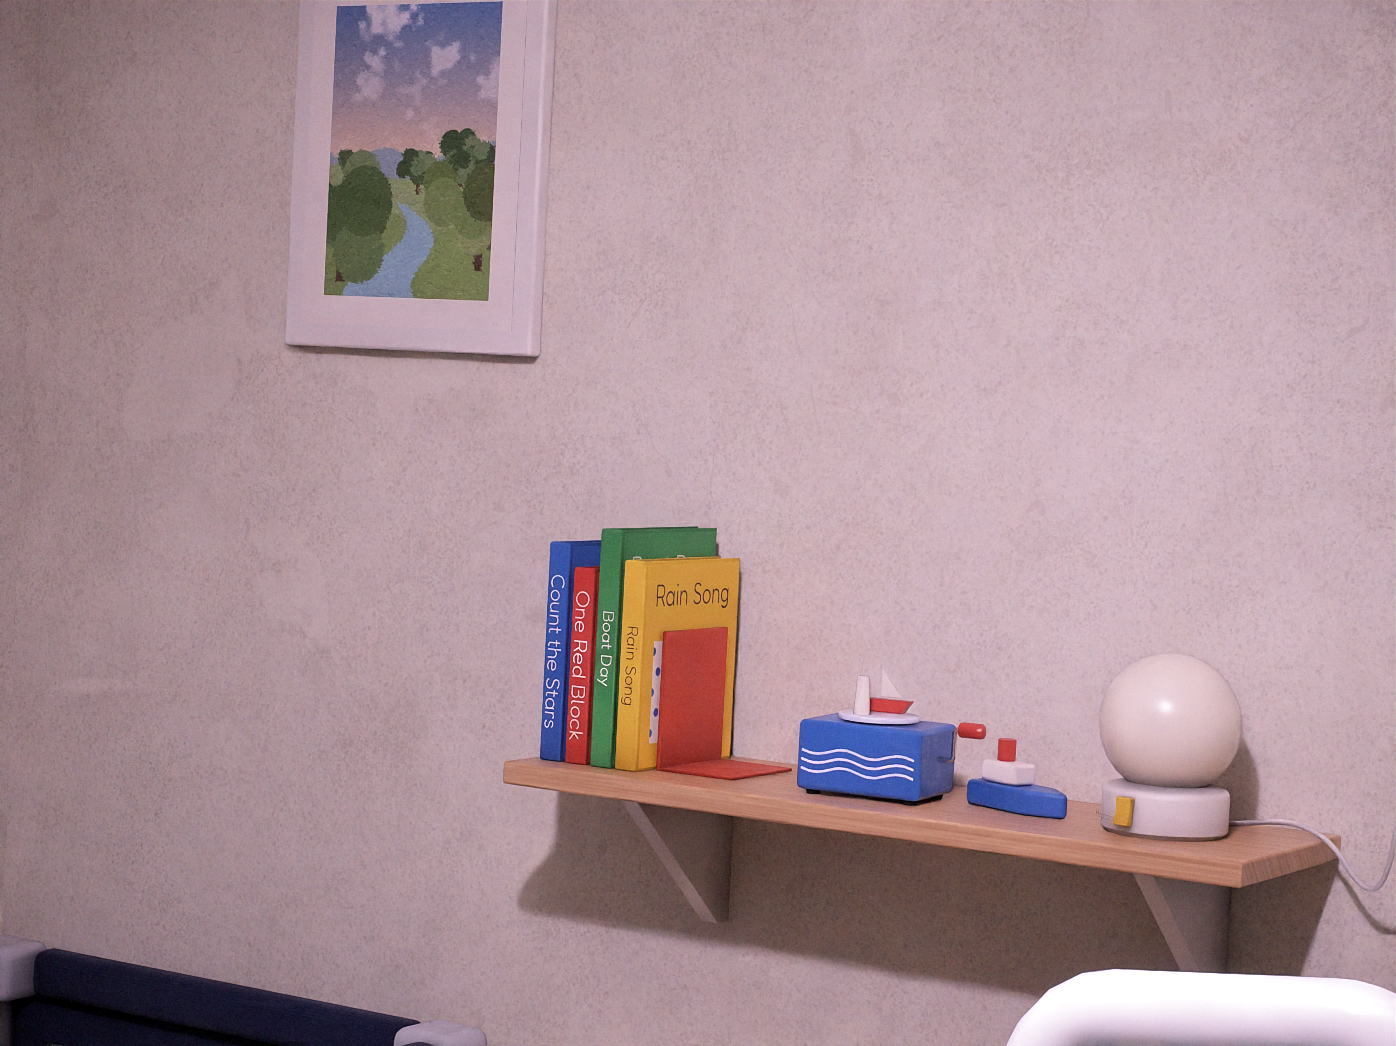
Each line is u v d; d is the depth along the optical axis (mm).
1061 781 2545
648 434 2765
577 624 2596
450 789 2893
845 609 2656
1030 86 2552
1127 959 2515
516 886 2852
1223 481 2463
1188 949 2396
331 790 2972
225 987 2980
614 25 2779
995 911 2580
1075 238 2531
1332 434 2412
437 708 2900
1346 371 2405
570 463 2812
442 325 2865
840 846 2662
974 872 2590
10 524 3186
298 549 2990
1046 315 2547
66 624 3161
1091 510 2527
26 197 3173
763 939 2706
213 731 3054
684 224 2741
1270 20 2436
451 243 2857
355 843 2956
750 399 2706
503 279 2826
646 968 2774
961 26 2586
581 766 2587
